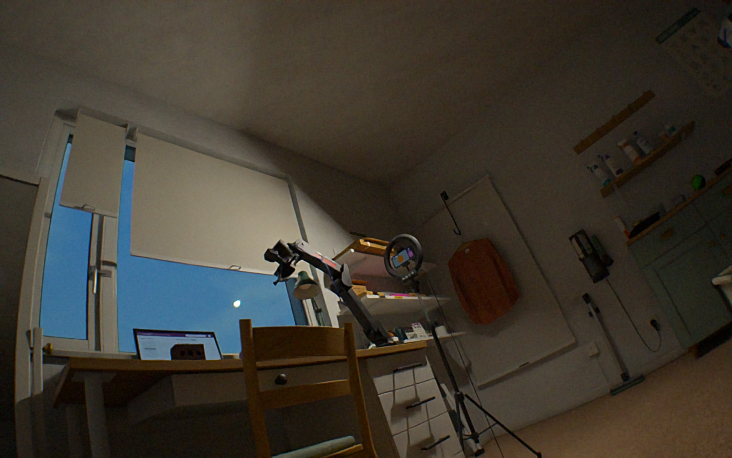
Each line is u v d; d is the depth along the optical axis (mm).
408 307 2518
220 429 1250
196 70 2007
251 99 2331
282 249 1482
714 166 1874
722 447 579
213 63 2013
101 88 1747
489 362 2636
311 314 2151
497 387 2569
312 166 2952
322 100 2543
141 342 1027
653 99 2236
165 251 1586
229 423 1294
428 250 3243
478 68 2729
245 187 2271
